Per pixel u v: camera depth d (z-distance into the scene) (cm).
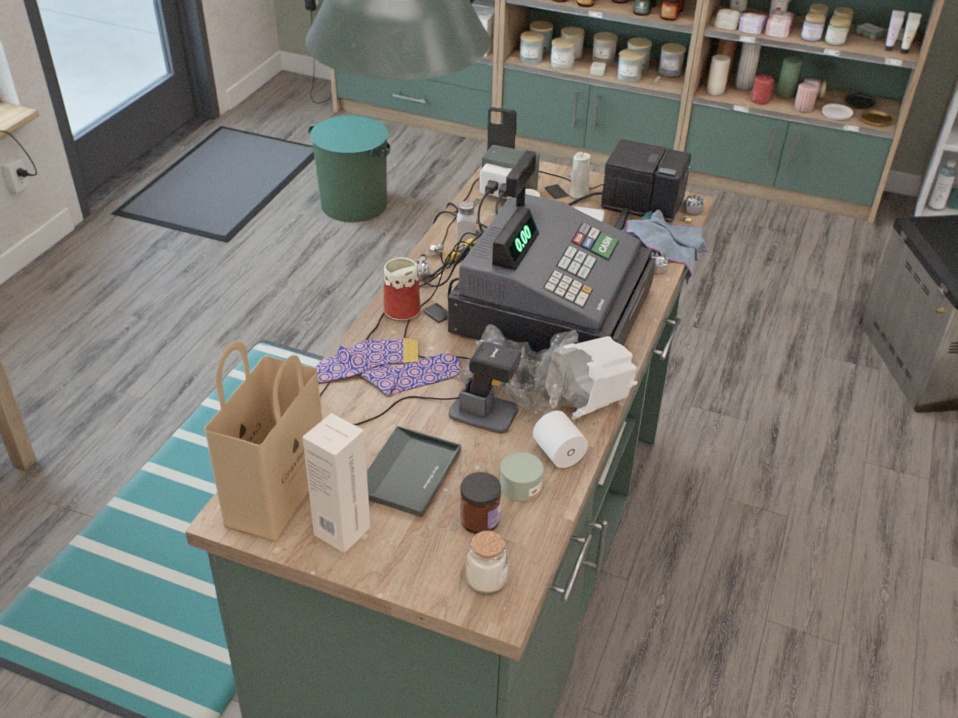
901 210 453.8
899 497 324.3
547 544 188.0
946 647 283.1
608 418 213.9
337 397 217.0
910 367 355.8
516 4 461.1
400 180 465.1
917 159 454.1
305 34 532.0
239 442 173.3
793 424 348.3
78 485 320.5
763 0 437.5
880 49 409.1
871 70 438.1
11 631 279.9
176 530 306.9
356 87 501.0
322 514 182.6
